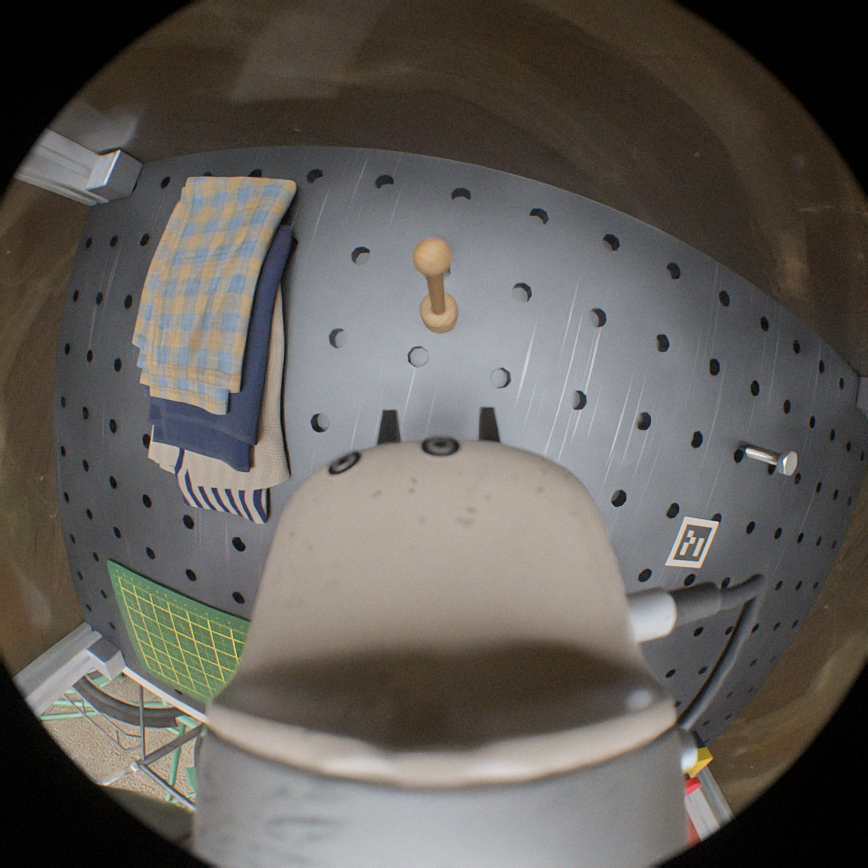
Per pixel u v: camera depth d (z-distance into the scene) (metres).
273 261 0.182
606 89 0.090
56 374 0.221
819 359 0.189
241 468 0.196
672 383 0.202
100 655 0.244
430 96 0.127
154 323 0.187
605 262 0.193
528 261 0.196
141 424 0.223
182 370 0.188
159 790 0.622
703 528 0.216
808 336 0.187
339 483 0.061
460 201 0.202
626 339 0.200
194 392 0.192
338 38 0.086
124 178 0.176
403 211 0.194
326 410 0.214
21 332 0.165
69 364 0.219
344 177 0.191
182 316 0.183
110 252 0.202
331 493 0.060
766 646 0.235
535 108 0.119
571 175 0.168
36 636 0.180
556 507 0.057
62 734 0.535
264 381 0.194
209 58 0.086
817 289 0.136
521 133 0.142
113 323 0.211
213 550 0.235
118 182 0.172
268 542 0.230
